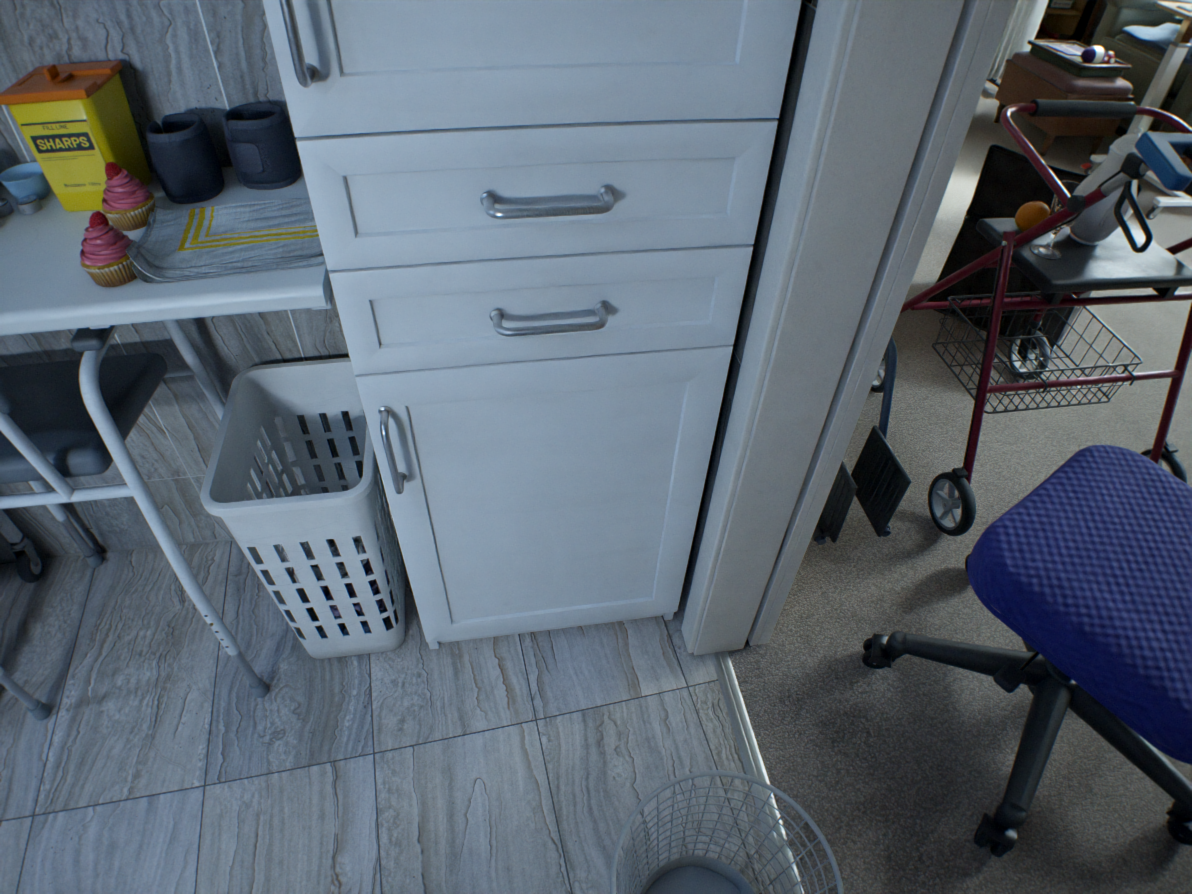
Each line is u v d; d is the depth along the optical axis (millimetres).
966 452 1578
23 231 893
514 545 1205
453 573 1234
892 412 1962
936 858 1165
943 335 2228
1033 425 1941
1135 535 1080
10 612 1447
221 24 897
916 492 1755
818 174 725
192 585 1083
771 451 1021
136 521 1516
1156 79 2876
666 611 1423
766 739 1312
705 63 696
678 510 1196
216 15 888
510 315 878
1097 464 1190
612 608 1383
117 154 897
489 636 1446
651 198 796
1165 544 1069
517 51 665
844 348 901
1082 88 3056
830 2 636
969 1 629
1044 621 992
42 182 945
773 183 842
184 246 857
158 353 1160
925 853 1171
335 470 1436
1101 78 3101
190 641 1419
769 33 681
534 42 662
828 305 847
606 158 748
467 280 826
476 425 999
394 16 627
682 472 1128
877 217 770
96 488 954
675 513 1201
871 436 1502
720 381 1002
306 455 1397
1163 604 990
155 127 916
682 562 1308
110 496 956
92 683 1346
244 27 904
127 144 922
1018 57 3333
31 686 1334
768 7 663
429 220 773
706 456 1110
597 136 730
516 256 814
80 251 784
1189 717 872
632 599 1383
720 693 1375
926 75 663
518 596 1315
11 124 932
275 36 616
